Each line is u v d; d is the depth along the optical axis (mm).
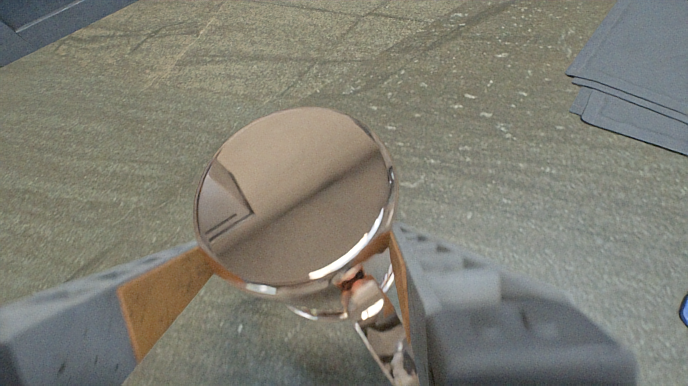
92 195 239
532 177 197
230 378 168
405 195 203
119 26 345
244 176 119
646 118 202
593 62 228
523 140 210
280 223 107
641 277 163
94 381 70
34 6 429
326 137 122
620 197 184
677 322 152
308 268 99
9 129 289
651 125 200
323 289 99
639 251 169
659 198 180
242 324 180
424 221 193
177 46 313
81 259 215
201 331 181
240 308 184
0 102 310
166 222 219
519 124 216
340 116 126
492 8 274
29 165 264
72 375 65
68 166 257
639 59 222
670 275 162
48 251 221
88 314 70
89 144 266
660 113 202
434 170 209
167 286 96
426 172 209
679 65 215
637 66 220
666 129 197
